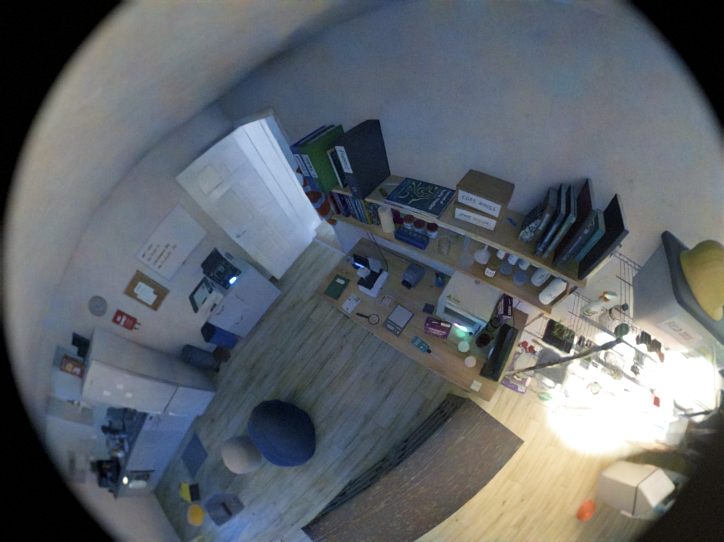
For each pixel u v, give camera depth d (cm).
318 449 162.9
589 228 43.4
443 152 78.9
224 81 65.3
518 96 41.3
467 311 109.7
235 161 168.4
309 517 117.1
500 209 64.1
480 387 110.2
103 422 83.3
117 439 84.8
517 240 71.2
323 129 96.4
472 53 37.4
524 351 155.3
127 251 116.2
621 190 36.8
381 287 159.8
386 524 61.2
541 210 59.6
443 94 56.2
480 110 53.7
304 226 296.7
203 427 185.3
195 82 37.5
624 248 47.7
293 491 136.5
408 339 137.9
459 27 31.3
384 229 125.1
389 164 104.1
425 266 165.2
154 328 162.3
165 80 20.3
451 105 58.4
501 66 36.2
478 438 80.8
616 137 27.5
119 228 102.1
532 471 106.4
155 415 130.4
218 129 146.3
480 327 108.3
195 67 25.7
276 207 238.7
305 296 265.7
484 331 128.3
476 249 107.4
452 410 103.3
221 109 136.0
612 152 31.7
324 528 61.7
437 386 178.6
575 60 20.2
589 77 21.2
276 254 269.9
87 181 23.6
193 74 29.4
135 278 130.1
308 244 313.8
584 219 42.1
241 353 239.1
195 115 118.5
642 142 21.1
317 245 310.4
